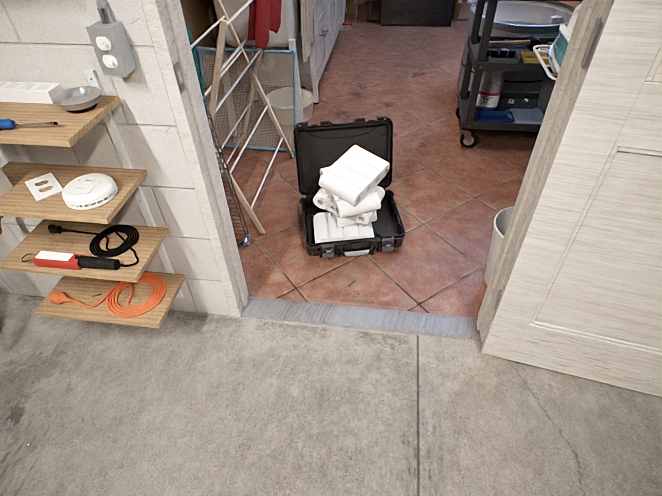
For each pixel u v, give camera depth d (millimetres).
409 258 1927
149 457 1324
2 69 1114
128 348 1615
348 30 4272
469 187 2307
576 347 1383
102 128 1194
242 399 1456
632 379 1399
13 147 1284
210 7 2569
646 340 1288
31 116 1028
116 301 1458
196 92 1153
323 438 1354
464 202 2213
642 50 815
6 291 1820
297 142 1986
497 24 2602
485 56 2230
